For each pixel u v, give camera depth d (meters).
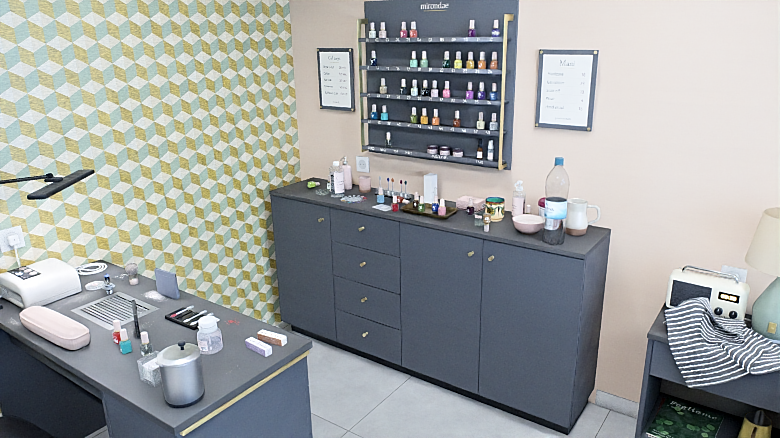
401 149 2.884
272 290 3.391
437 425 2.572
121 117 2.468
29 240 2.247
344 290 2.970
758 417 2.124
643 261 2.394
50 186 1.883
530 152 2.555
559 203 2.200
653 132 2.241
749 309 2.209
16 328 1.917
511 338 2.457
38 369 2.326
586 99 2.337
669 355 2.064
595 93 2.328
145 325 1.919
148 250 2.679
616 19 2.212
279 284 3.263
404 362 2.858
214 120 2.859
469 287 2.513
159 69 2.574
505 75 2.511
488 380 2.587
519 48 2.460
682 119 2.171
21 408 2.297
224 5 2.796
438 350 2.710
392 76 2.850
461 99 2.573
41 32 2.160
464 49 2.591
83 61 2.301
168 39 2.586
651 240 2.353
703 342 1.979
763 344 1.956
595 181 2.422
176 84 2.655
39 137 2.215
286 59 3.181
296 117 3.317
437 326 2.675
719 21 2.022
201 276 2.953
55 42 2.206
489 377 2.579
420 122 2.824
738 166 2.105
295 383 1.794
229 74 2.887
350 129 3.114
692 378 2.016
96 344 1.809
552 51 2.367
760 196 2.090
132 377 1.633
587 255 2.195
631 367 2.546
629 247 2.412
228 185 2.997
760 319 2.011
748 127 2.055
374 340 2.939
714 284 2.110
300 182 3.255
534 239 2.329
